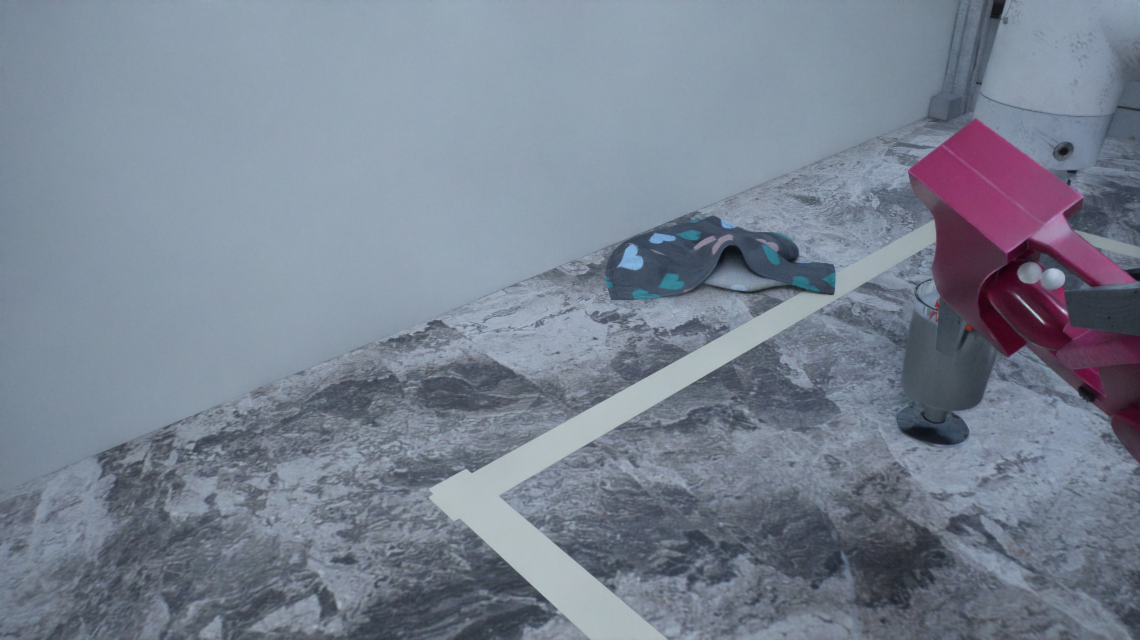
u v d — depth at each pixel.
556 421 0.681
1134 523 0.561
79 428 0.642
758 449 0.642
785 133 1.152
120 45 0.567
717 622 0.498
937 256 0.382
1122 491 0.589
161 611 0.517
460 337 0.805
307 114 0.675
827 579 0.525
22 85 0.537
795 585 0.522
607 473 0.621
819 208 1.072
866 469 0.618
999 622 0.493
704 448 0.645
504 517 0.582
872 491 0.596
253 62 0.631
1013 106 0.502
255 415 0.700
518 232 0.879
